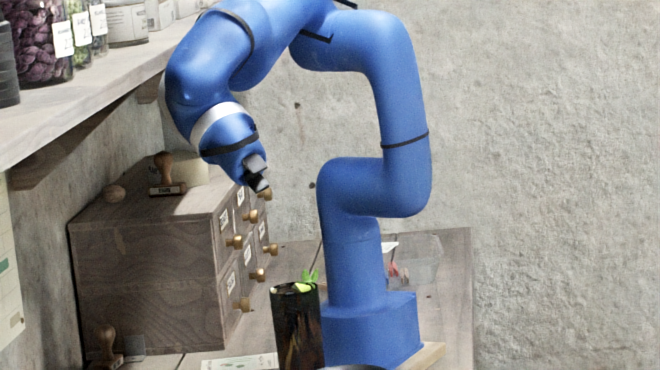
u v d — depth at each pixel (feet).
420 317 8.134
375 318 7.109
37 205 7.412
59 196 7.801
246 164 6.185
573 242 10.331
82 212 8.086
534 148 10.236
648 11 10.018
